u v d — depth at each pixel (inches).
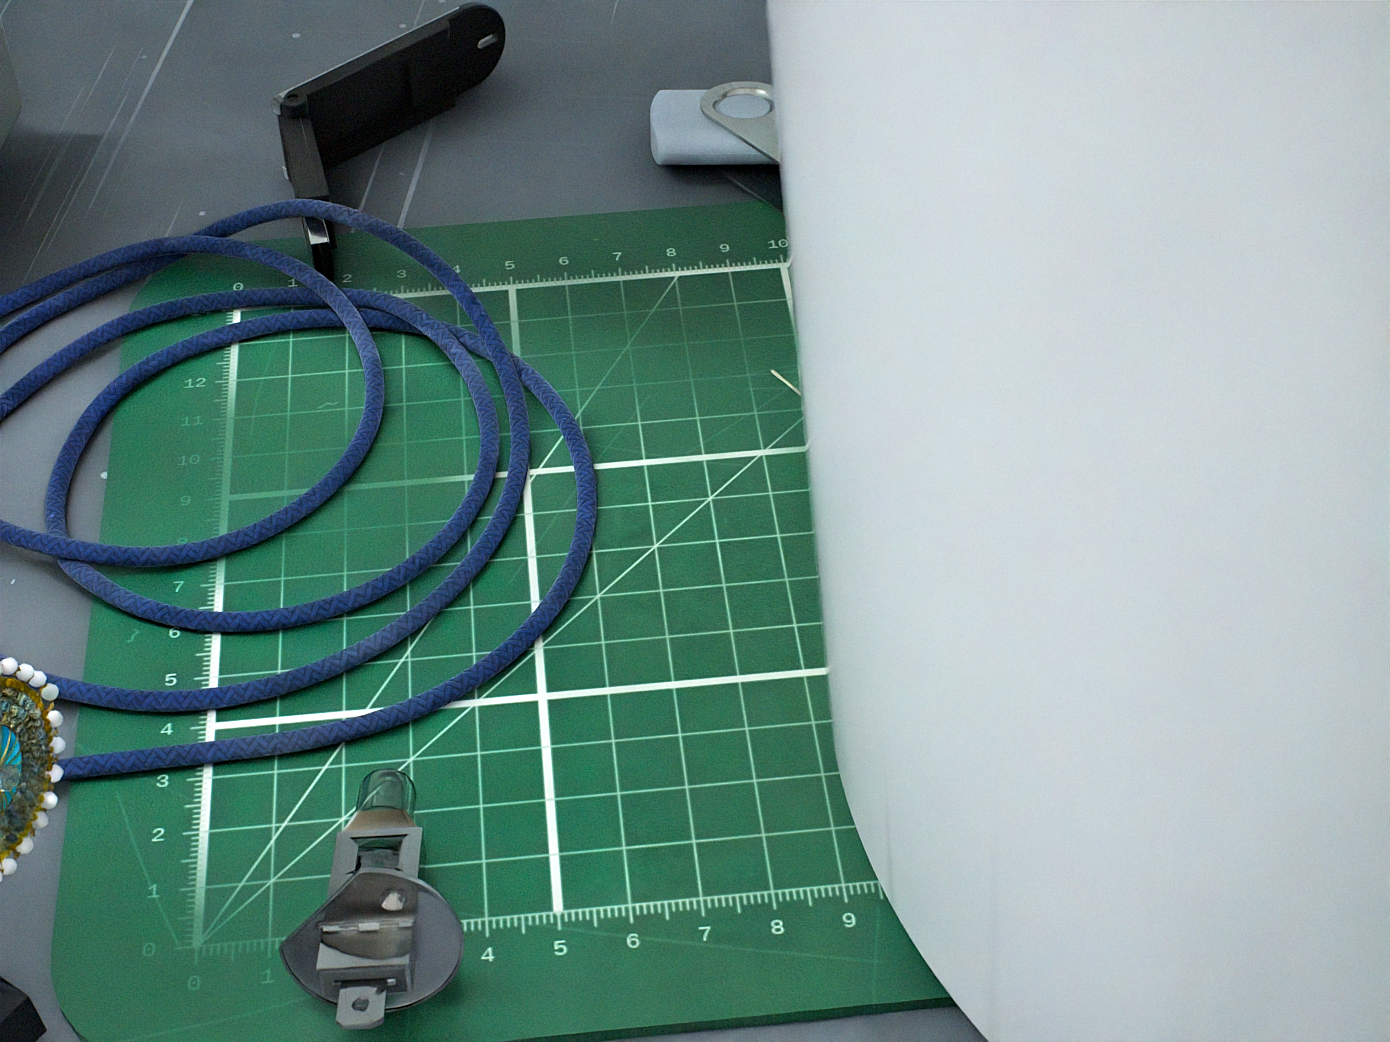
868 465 9.96
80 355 16.06
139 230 17.29
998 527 8.93
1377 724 7.89
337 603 14.13
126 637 14.13
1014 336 8.12
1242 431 7.40
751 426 15.39
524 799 13.14
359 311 16.16
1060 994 10.72
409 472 15.14
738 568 14.43
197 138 18.14
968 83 7.59
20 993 11.85
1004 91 7.42
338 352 16.05
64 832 13.18
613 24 19.19
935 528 9.46
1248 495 7.57
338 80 17.34
